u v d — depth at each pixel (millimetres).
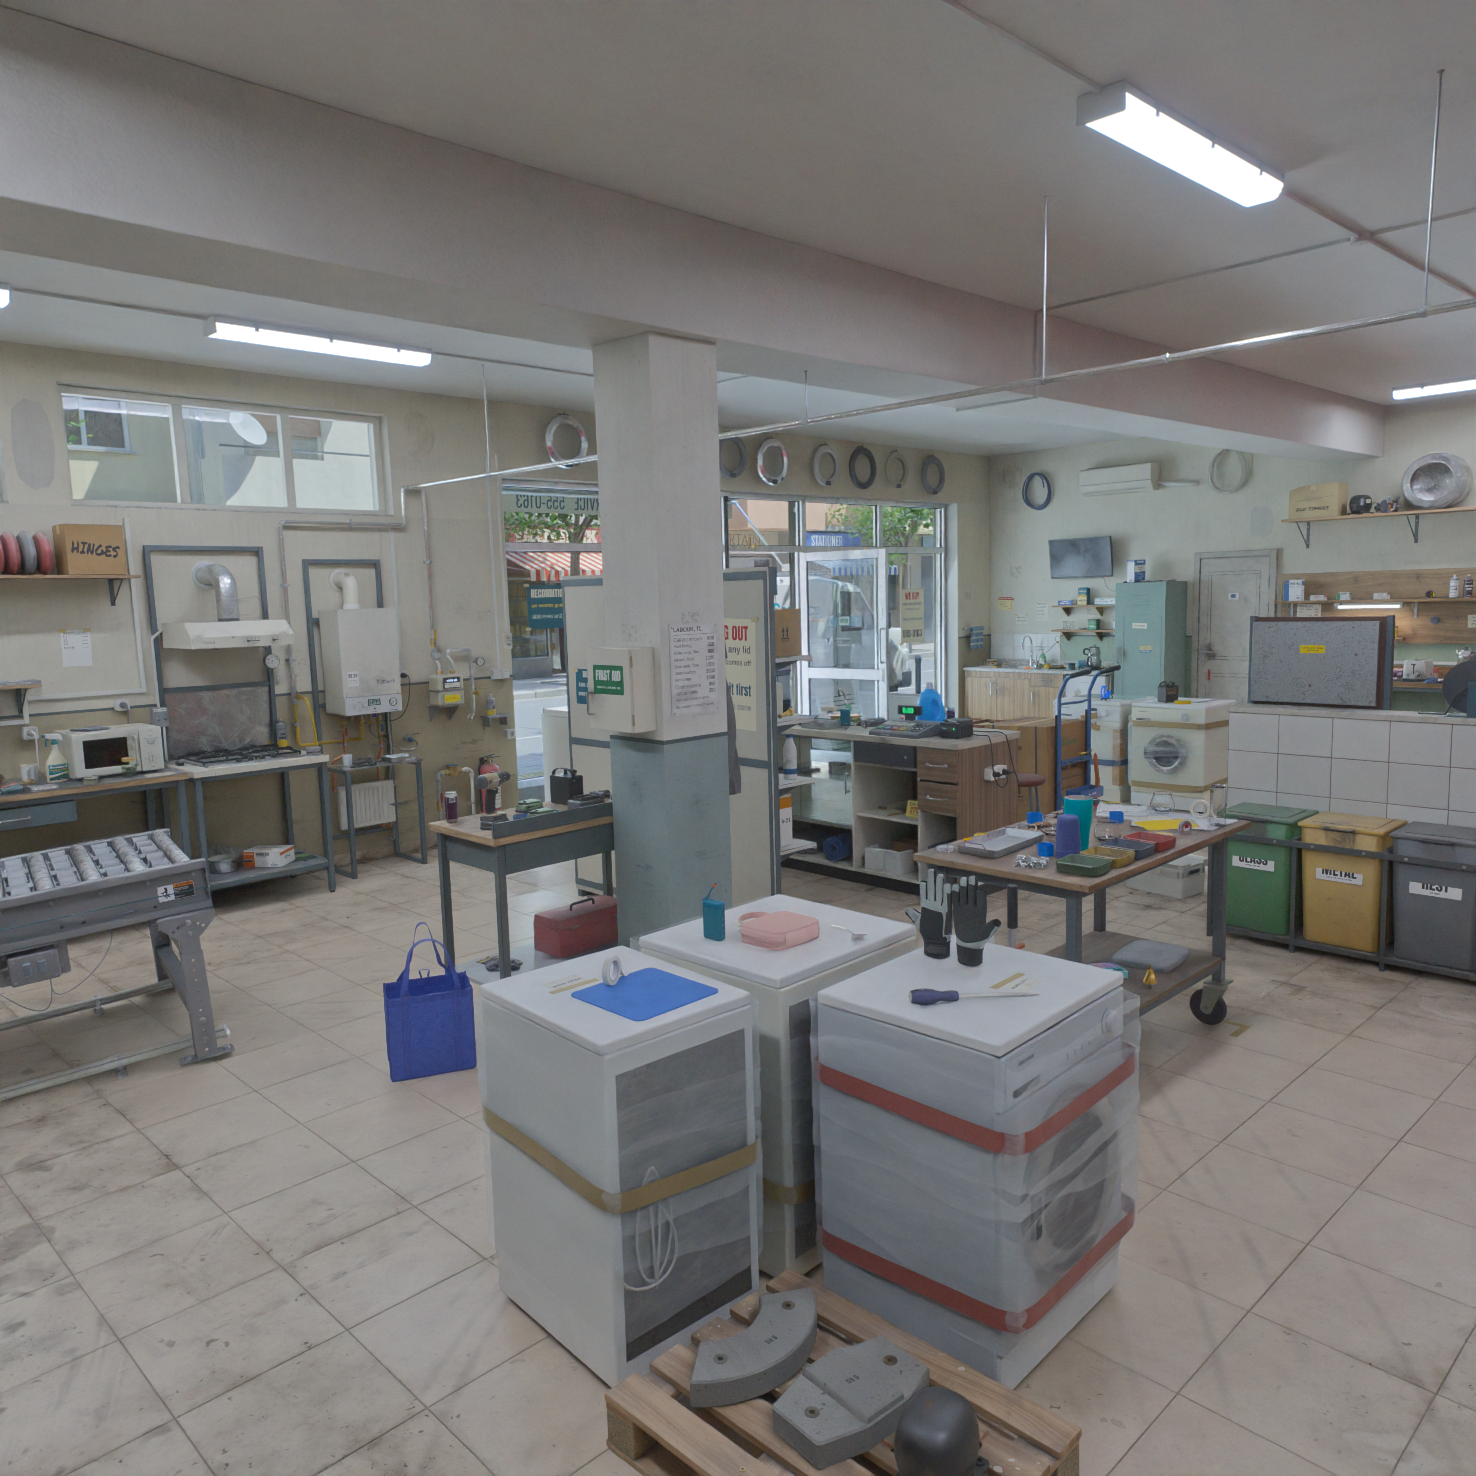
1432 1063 4298
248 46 3061
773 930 3129
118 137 3040
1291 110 3675
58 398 6551
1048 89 3441
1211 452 11369
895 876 6777
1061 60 3257
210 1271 3181
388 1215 3425
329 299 3859
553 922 5030
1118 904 6453
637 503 4566
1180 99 3552
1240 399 8111
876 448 11701
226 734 7292
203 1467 2477
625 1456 2438
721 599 4779
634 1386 2487
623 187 4138
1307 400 8977
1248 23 3094
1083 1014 2715
